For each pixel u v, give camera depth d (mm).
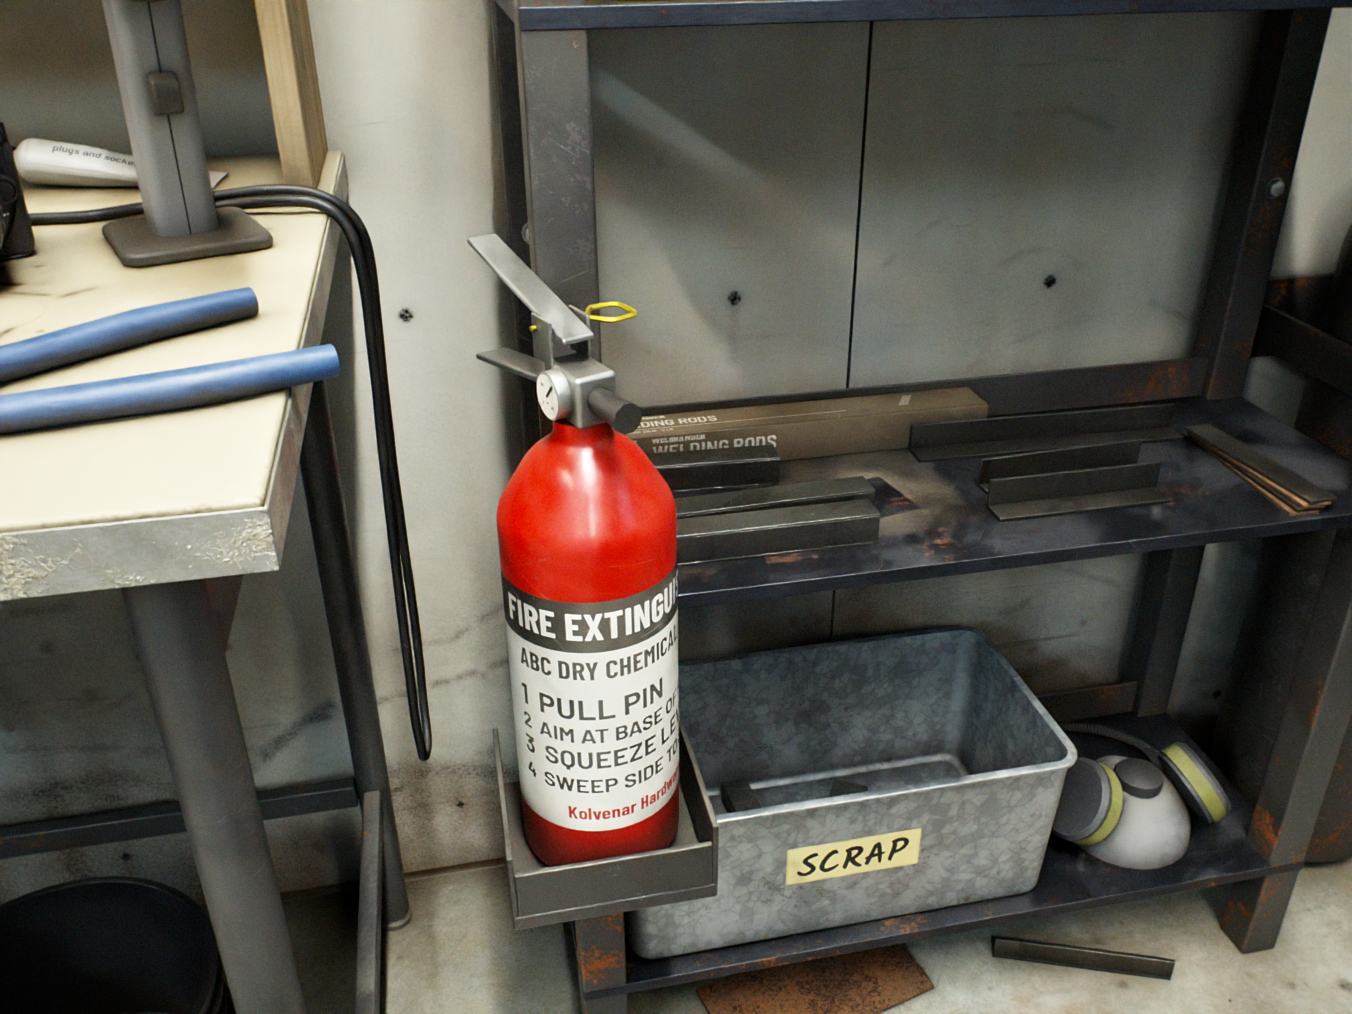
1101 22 981
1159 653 1261
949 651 1177
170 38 594
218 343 512
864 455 1014
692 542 843
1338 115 1068
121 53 591
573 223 681
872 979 1128
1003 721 1121
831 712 1179
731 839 950
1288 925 1190
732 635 1192
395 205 927
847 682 1167
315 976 1140
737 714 1154
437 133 909
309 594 1068
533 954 1162
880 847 992
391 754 1170
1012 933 1182
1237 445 998
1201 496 943
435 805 1211
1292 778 1056
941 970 1142
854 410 1013
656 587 677
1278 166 1020
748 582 830
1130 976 1135
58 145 769
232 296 530
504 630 1131
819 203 1001
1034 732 1062
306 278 598
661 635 696
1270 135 1005
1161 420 1052
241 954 514
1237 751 1257
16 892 1150
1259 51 1002
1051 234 1061
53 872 1148
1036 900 1064
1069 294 1094
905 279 1051
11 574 373
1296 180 1090
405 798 1198
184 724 454
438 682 1142
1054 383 1086
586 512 643
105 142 862
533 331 657
